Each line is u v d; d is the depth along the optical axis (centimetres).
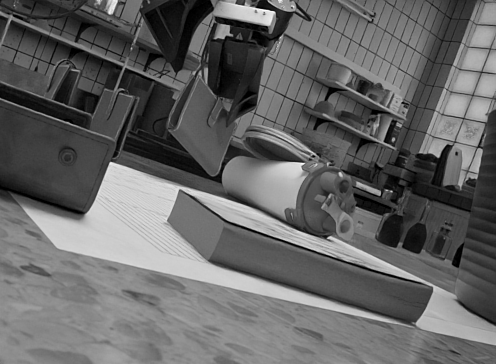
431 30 601.6
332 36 540.4
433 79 608.8
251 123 518.1
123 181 64.7
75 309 21.0
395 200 545.0
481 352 41.9
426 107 606.1
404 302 42.2
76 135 35.6
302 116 543.9
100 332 19.8
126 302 24.0
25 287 21.3
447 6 605.7
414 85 606.8
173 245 39.4
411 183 562.1
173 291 28.2
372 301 41.6
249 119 516.1
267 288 36.8
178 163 121.8
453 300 68.8
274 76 518.9
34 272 23.4
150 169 94.7
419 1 584.4
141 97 405.1
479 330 52.2
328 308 37.6
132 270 29.3
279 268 39.4
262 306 31.8
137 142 116.3
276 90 523.2
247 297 32.6
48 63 422.5
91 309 21.6
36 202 36.6
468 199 524.6
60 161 35.6
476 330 51.6
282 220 91.6
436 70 608.9
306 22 522.8
